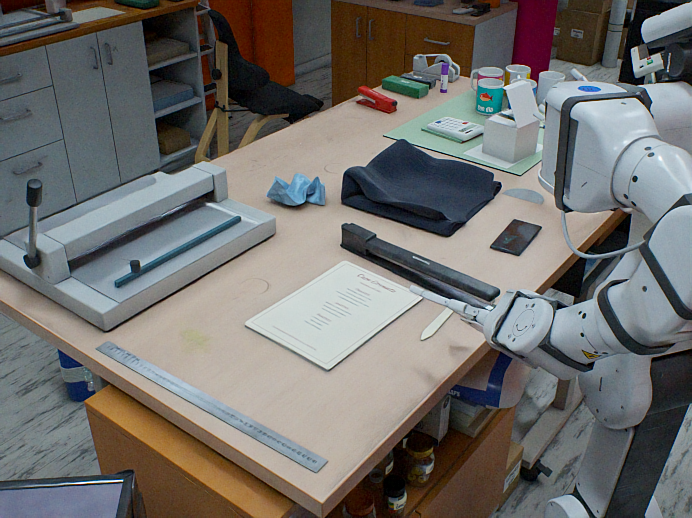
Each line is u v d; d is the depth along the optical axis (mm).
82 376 2604
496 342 1074
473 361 1406
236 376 1336
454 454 1758
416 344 1415
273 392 1300
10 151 3396
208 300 1534
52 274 1475
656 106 1046
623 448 1341
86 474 2380
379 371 1348
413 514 1624
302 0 5503
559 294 3245
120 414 1323
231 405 1272
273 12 5162
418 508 1638
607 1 5807
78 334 1437
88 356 1383
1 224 3477
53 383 2746
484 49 3809
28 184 1327
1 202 3442
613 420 1263
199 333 1440
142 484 1346
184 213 1738
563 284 2174
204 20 4712
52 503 965
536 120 2085
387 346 1409
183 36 4132
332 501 1121
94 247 1607
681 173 844
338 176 2030
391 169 1975
